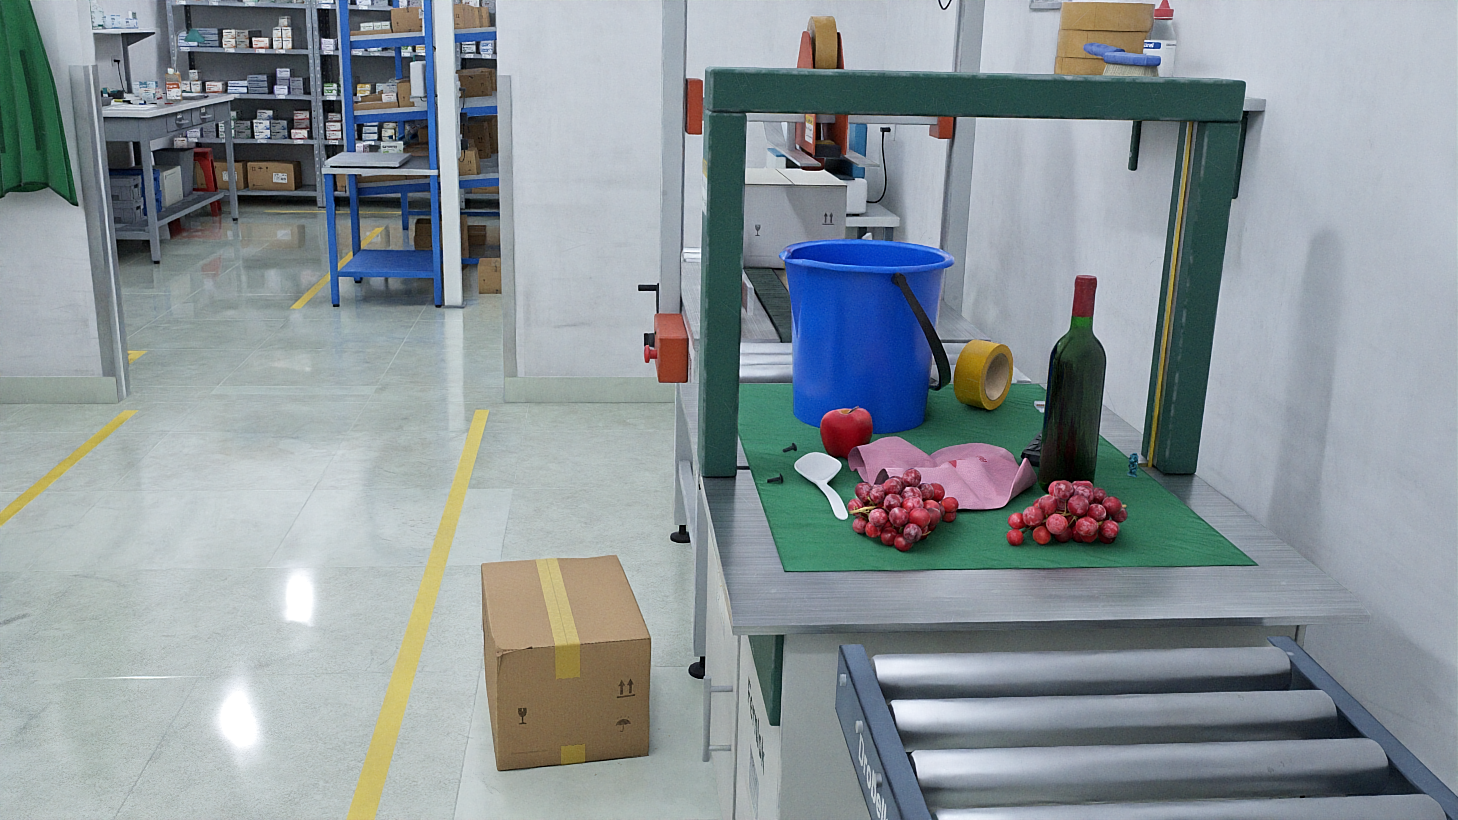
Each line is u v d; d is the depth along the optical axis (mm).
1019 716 1275
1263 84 2056
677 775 2553
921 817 1116
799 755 1495
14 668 2898
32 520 3736
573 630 2561
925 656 1368
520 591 2730
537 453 4428
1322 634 1892
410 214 8966
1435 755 1637
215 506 3878
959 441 2047
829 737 1492
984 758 1192
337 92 9737
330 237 6463
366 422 4716
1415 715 1676
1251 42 2094
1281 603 1500
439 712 2761
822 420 1940
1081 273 2833
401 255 6987
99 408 4798
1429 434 1647
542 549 3626
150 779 2494
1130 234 2572
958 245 3118
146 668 2914
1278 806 1133
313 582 3377
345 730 2682
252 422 4682
